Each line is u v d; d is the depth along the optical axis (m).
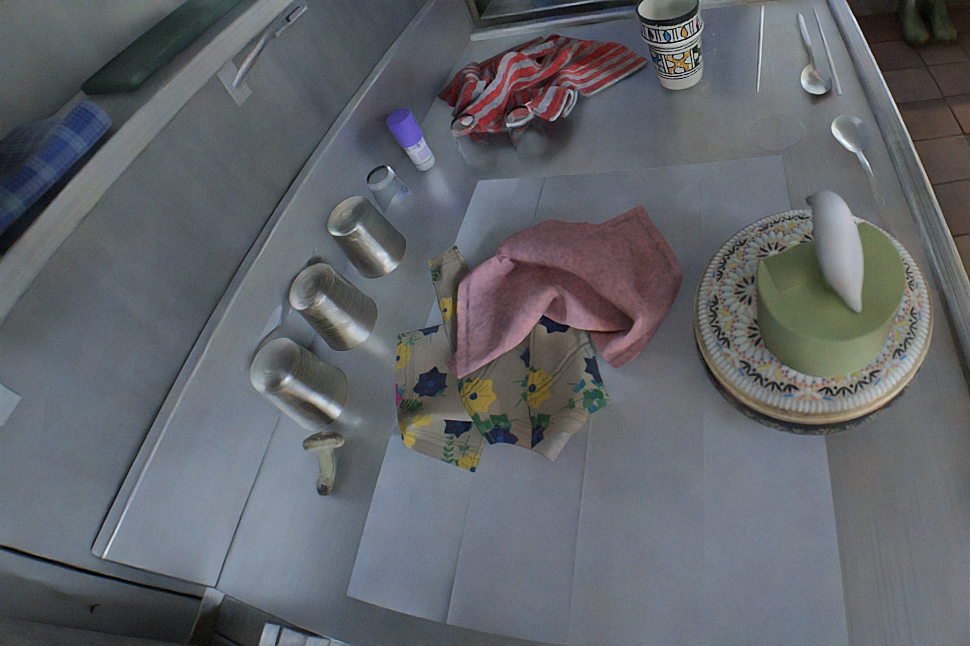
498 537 0.304
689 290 0.476
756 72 0.737
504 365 0.418
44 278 0.215
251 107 0.456
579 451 0.360
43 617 0.127
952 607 0.226
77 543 0.170
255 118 0.460
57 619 0.134
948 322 0.399
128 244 0.292
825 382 0.319
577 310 0.439
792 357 0.318
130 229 0.297
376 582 0.268
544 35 0.916
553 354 0.419
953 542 0.261
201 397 0.307
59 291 0.224
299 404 0.358
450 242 0.561
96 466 0.207
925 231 0.469
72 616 0.143
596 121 0.703
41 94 0.235
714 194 0.569
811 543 0.282
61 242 0.156
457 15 0.906
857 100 0.657
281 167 0.489
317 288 0.429
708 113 0.682
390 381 0.421
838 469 0.324
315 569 0.271
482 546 0.298
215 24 0.300
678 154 0.630
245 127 0.445
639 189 0.591
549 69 0.772
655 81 0.756
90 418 0.217
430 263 0.535
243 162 0.436
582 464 0.351
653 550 0.292
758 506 0.310
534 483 0.340
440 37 0.840
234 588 0.245
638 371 0.414
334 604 0.250
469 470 0.347
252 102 0.459
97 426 0.220
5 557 0.125
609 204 0.578
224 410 0.325
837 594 0.250
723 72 0.749
